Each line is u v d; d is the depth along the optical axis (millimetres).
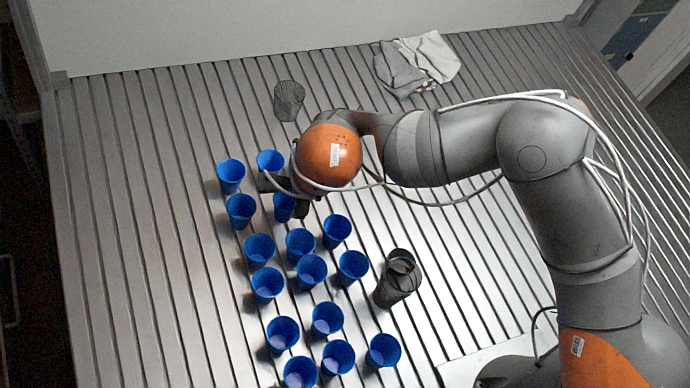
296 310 1206
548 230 776
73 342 1070
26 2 1137
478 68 1765
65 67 1381
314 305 1218
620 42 2520
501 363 1153
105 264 1168
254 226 1286
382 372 1158
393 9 1622
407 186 918
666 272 1454
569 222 750
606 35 2462
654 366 772
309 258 1190
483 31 1864
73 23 1275
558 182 722
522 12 1861
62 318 1810
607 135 1702
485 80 1729
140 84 1465
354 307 1225
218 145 1392
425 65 1632
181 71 1503
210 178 1334
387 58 1648
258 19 1468
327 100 1551
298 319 1196
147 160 1327
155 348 1095
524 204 771
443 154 845
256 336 1147
